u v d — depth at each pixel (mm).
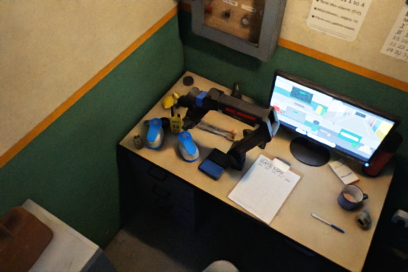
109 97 1516
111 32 1348
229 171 1617
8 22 963
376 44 1312
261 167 1626
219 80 1937
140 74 1651
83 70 1304
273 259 2111
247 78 1807
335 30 1361
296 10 1391
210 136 1740
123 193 2038
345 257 1379
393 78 1371
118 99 1582
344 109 1364
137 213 2287
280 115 1585
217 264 1647
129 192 2103
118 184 1935
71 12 1138
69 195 1570
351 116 1369
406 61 1296
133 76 1607
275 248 2151
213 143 1714
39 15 1039
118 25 1366
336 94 1349
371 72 1404
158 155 1669
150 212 2292
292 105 1500
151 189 2011
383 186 1573
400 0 1162
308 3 1343
